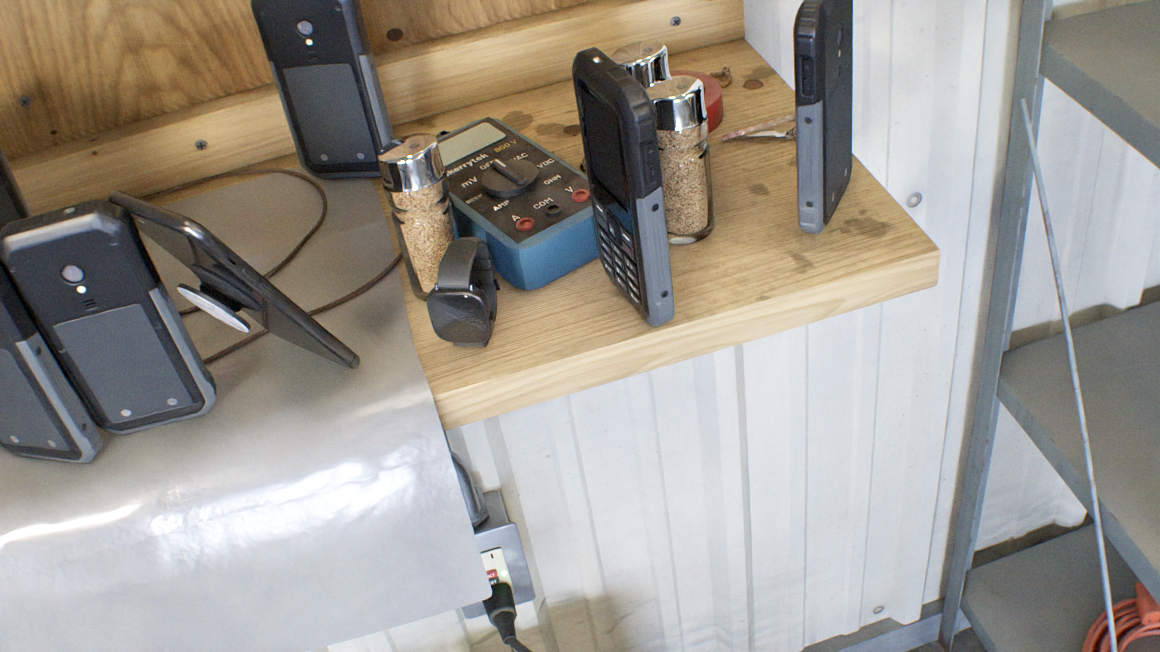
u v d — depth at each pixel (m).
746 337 0.576
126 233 0.464
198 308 0.613
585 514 1.111
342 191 0.687
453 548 0.562
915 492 1.233
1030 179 0.978
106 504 0.515
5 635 0.523
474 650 1.202
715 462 1.103
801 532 1.232
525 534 1.106
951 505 1.293
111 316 0.489
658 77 0.588
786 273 0.577
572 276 0.597
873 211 0.608
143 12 0.663
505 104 0.744
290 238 0.652
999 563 1.347
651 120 0.477
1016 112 0.918
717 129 0.689
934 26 0.880
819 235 0.598
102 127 0.700
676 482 1.126
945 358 1.100
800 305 0.573
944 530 1.321
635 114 0.472
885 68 0.888
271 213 0.679
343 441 0.530
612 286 0.586
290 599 0.551
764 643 1.357
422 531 0.552
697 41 0.765
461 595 0.580
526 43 0.731
